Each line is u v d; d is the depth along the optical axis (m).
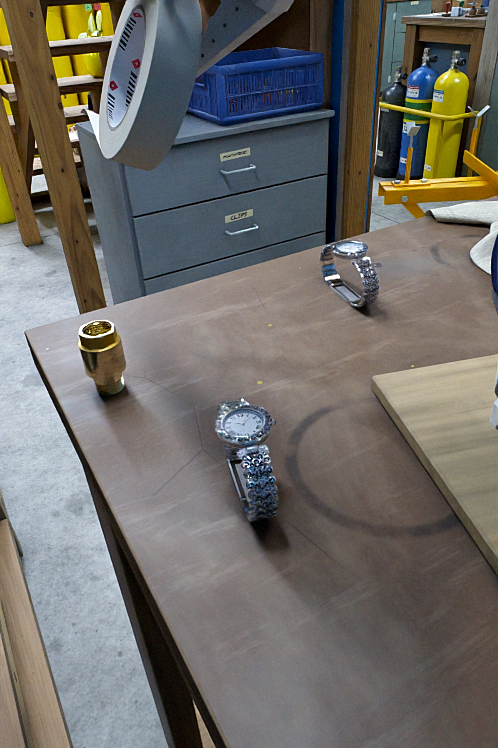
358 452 0.359
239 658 0.255
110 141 0.327
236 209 1.932
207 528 0.315
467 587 0.278
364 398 0.404
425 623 0.264
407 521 0.313
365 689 0.241
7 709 0.577
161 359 0.458
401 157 3.513
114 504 0.333
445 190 2.038
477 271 0.561
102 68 2.635
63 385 0.434
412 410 0.371
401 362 0.439
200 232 1.906
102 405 0.412
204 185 1.830
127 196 1.740
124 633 1.202
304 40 2.055
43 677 0.993
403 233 0.650
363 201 2.176
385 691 0.240
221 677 0.248
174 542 0.309
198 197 1.840
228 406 0.335
